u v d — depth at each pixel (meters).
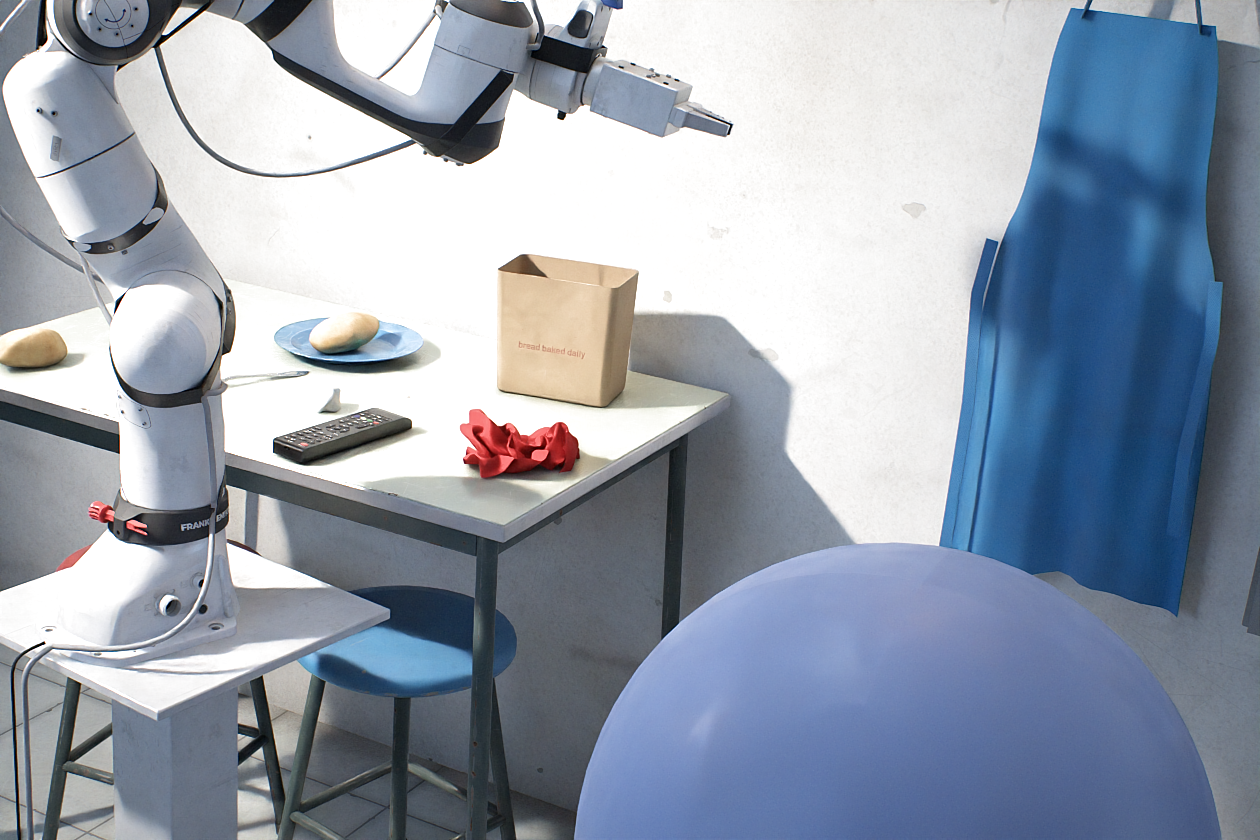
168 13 1.832
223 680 1.938
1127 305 2.270
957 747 1.148
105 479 3.282
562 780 2.967
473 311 2.817
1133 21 2.193
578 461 2.317
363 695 3.123
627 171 2.631
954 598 1.234
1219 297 2.211
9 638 1.992
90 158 1.866
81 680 1.930
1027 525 2.410
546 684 2.933
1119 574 2.370
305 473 2.222
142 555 1.984
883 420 2.542
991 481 2.411
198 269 1.980
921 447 2.526
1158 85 2.195
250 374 2.541
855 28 2.418
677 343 2.664
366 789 2.989
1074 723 1.177
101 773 2.636
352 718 3.148
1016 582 1.280
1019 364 2.353
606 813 1.255
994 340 2.384
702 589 2.750
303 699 3.191
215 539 2.032
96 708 3.169
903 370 2.509
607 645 2.858
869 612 1.222
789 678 1.196
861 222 2.484
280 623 2.074
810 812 1.144
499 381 2.542
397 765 2.431
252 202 2.966
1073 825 1.143
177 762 2.081
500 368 2.534
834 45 2.438
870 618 1.217
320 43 1.932
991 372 2.395
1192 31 2.161
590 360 2.492
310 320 2.734
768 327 2.589
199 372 1.888
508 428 2.303
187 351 1.867
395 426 2.349
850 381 2.551
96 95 1.866
